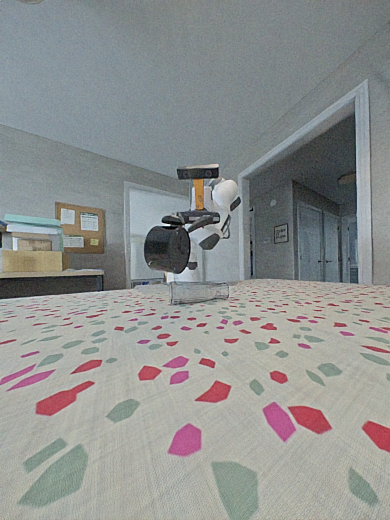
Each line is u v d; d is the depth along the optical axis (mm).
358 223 1076
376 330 284
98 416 127
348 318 351
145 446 105
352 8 905
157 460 97
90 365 196
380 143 990
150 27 961
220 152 2014
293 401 138
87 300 618
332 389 150
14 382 168
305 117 1362
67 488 86
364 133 1042
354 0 877
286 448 102
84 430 116
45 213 1735
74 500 81
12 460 99
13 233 1317
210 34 995
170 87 1282
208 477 89
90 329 315
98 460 98
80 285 1893
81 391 154
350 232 5523
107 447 105
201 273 2803
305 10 909
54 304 556
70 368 190
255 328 304
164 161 2163
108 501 80
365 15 931
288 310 424
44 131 1663
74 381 168
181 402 139
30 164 1676
